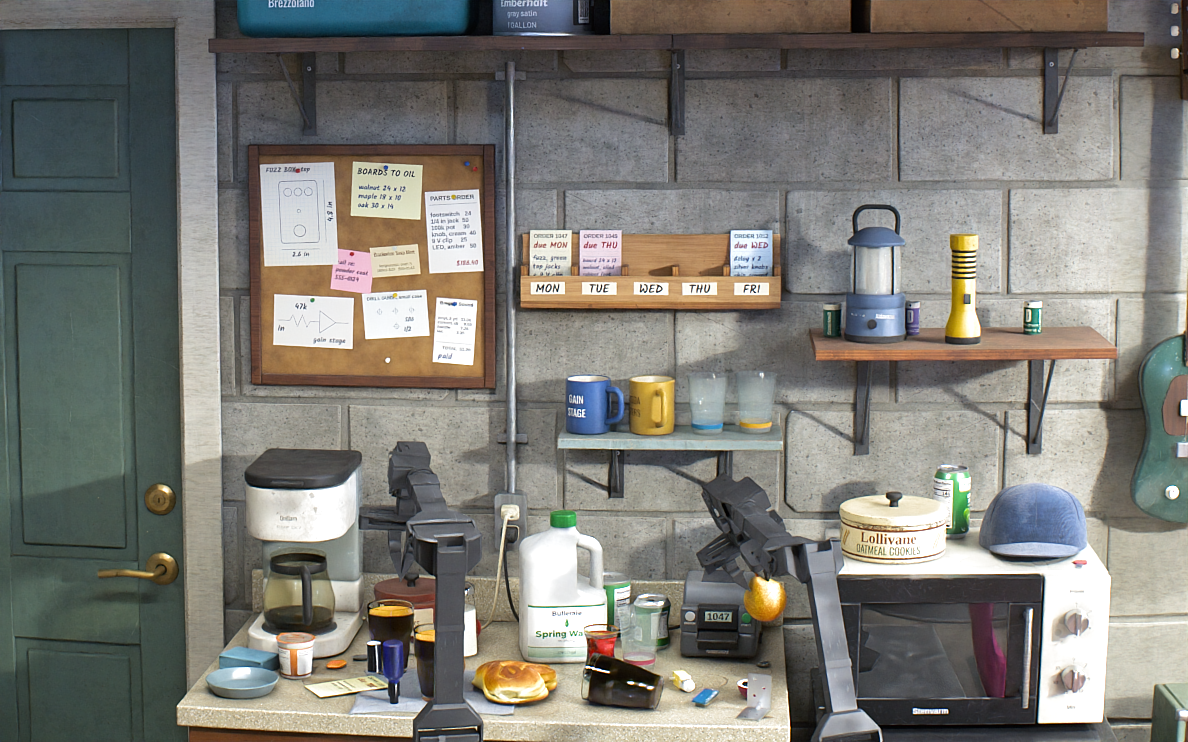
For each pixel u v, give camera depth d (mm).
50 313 4156
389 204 3957
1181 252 3729
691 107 3876
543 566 3653
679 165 3882
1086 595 3332
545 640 3655
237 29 4015
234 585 4045
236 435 4036
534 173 3928
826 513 3856
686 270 3877
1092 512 3772
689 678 3485
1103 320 3756
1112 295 3758
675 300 3838
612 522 3919
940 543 3493
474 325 3938
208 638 4037
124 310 4137
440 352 3950
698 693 3468
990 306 3792
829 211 3838
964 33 3419
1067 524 3478
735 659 3655
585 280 3864
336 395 4001
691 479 3892
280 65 3745
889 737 3371
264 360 4007
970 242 3587
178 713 3445
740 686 3411
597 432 3804
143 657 4141
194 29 4009
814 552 3063
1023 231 3779
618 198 3903
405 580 3911
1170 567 3744
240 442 4035
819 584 3045
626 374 3909
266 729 3420
